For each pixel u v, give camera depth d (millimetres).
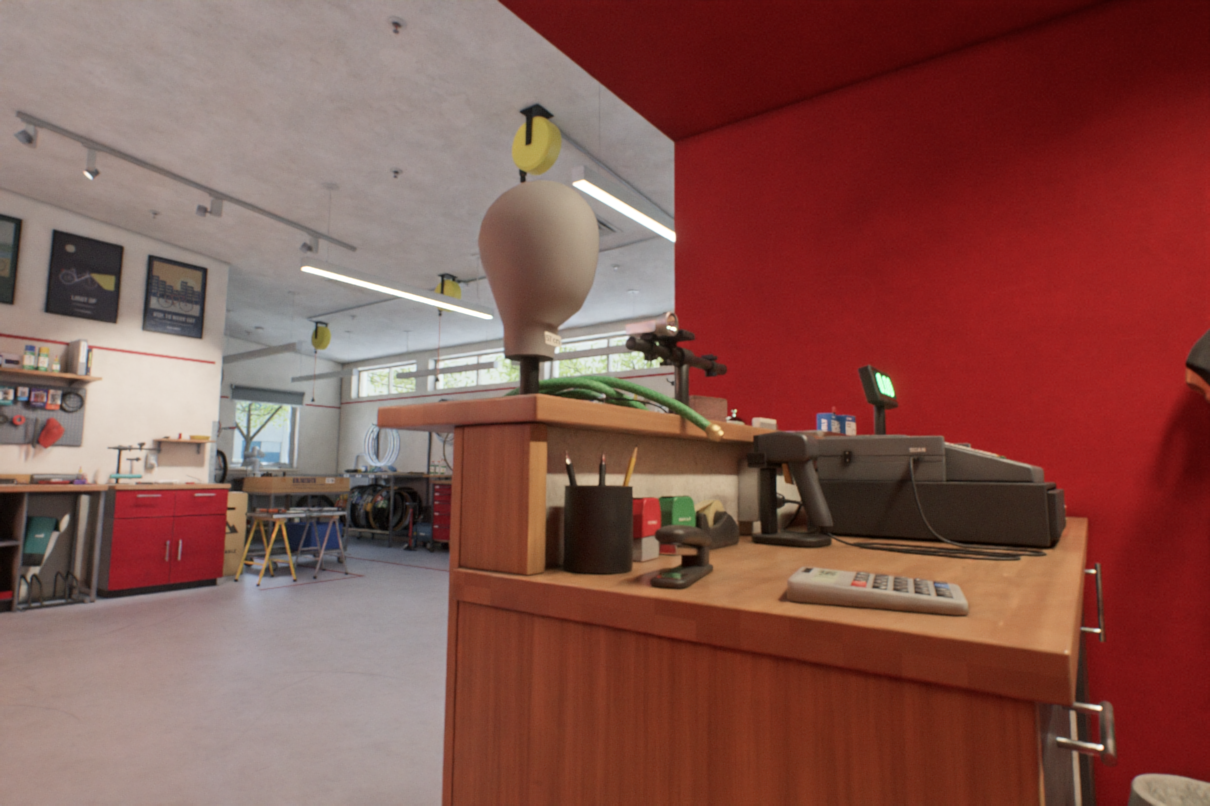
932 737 491
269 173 4781
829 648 528
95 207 5536
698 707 601
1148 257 1888
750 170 2646
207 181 4959
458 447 820
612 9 2051
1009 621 529
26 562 4938
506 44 3320
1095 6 2017
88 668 3463
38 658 3635
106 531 5394
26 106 4117
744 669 579
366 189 4936
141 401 5983
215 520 5934
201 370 6403
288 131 4222
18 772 2276
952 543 1067
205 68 3647
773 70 2353
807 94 2499
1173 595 1791
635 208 3625
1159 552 1816
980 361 2111
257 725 2715
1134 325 1892
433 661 3654
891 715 508
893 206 2311
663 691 624
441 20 3184
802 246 2491
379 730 2676
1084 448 1934
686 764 603
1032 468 1105
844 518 1239
